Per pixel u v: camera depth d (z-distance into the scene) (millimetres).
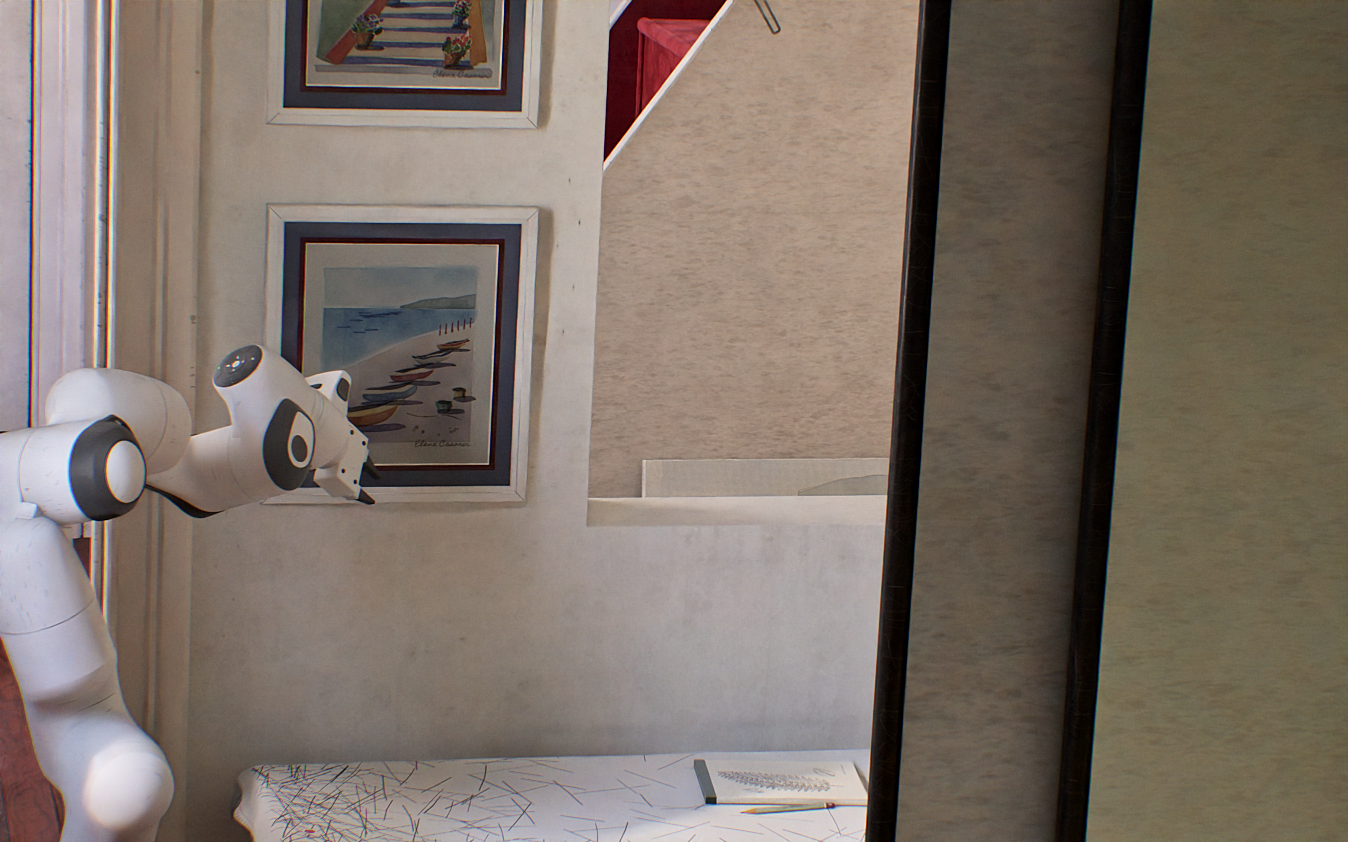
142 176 4664
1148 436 2675
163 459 4215
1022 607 2718
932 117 2610
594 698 4987
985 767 2742
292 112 4688
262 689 4877
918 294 2639
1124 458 2675
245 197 4717
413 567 4885
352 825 4620
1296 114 2642
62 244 6594
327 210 4715
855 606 5042
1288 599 2732
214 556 4819
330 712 4906
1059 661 2735
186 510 4458
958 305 2651
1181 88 2618
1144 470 2681
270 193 4724
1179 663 2724
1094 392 2660
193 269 4694
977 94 2617
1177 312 2657
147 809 4048
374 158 4744
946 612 2705
